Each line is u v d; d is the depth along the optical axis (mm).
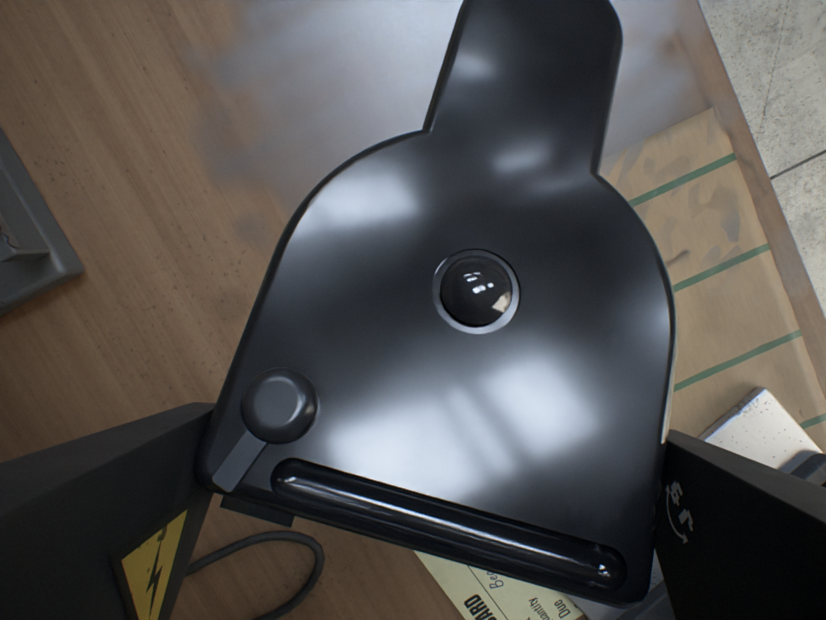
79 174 313
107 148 311
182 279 322
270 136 312
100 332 326
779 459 332
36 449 335
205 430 95
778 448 331
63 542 57
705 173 317
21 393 330
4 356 327
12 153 304
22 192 296
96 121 309
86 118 309
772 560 66
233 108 309
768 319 330
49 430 334
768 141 1196
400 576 351
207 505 98
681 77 311
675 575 89
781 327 331
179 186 315
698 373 334
